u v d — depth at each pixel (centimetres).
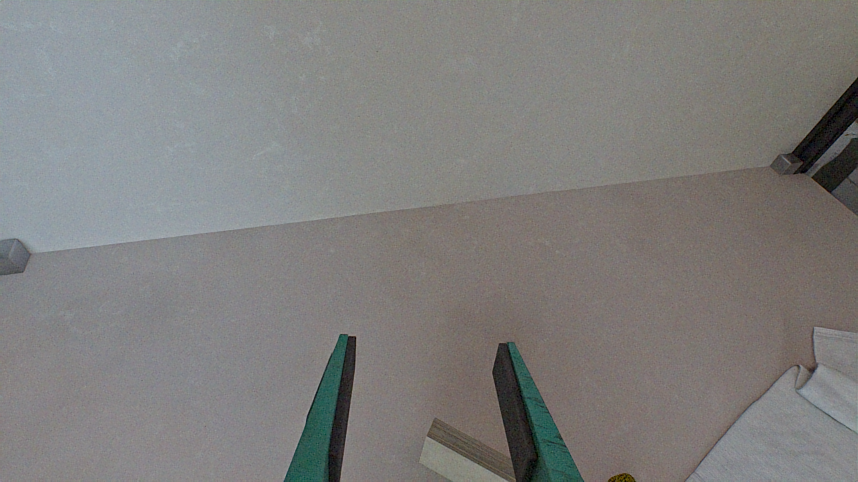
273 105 60.1
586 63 69.5
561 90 72.1
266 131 62.7
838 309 79.0
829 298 80.5
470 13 58.3
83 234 66.8
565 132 79.4
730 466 57.9
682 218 90.2
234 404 56.0
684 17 68.3
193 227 71.7
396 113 66.5
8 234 63.3
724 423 62.2
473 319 68.5
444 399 59.7
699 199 95.0
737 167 103.5
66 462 49.8
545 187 89.2
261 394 57.2
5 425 51.4
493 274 74.8
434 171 77.5
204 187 66.7
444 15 57.6
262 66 55.9
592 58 69.1
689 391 64.8
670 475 56.7
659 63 73.6
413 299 69.6
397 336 65.0
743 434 61.0
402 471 53.3
